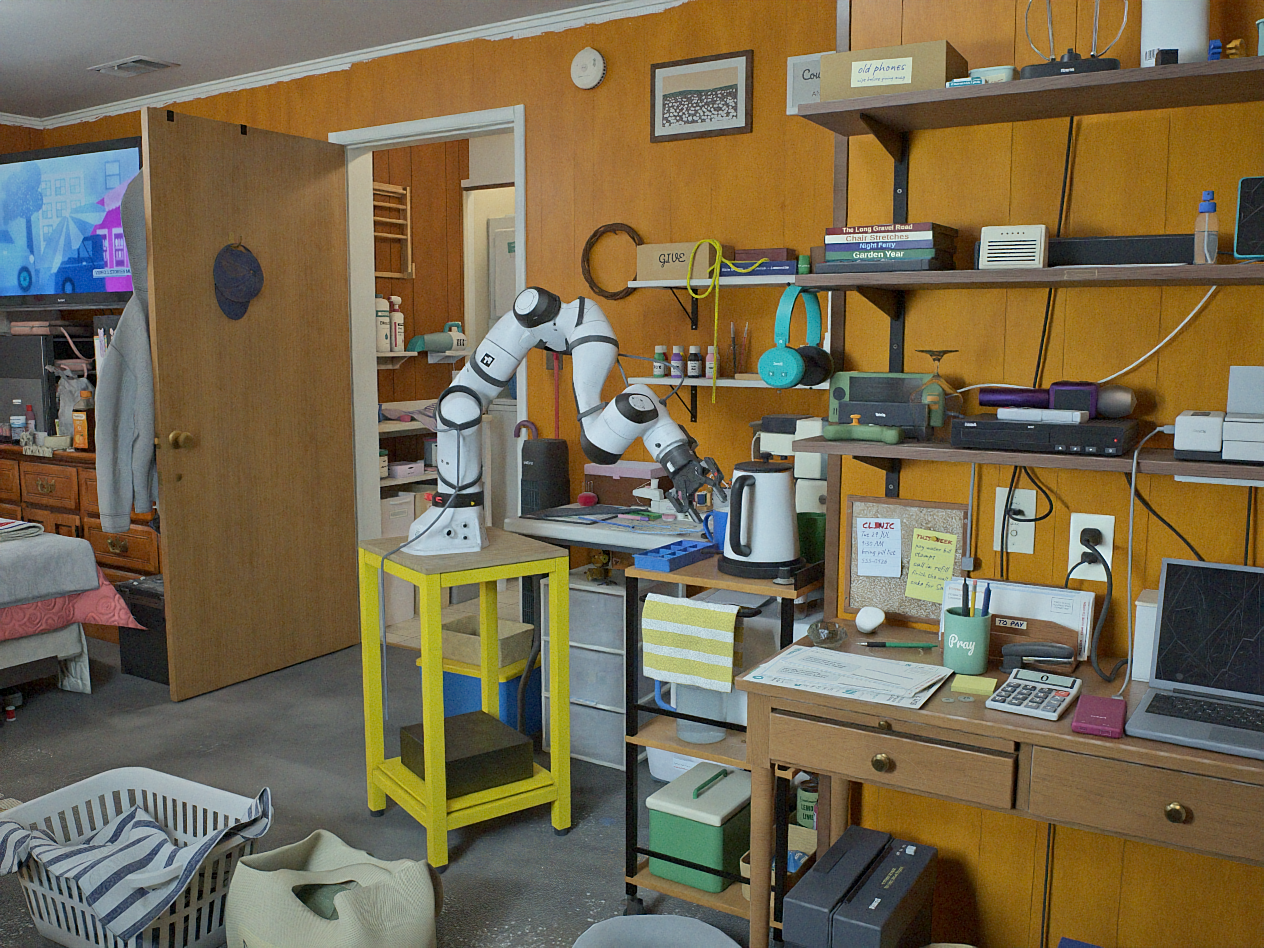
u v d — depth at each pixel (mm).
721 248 3210
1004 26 1811
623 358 3634
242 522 3905
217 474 3798
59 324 4774
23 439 4720
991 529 1917
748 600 2343
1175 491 1751
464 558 2555
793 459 3348
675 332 3519
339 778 3105
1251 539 1698
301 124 4320
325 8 3553
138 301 3565
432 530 2612
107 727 3489
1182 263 1613
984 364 1892
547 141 3702
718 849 2215
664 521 3145
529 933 2292
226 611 3869
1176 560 1598
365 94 4121
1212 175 1672
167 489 3628
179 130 3566
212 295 3727
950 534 1947
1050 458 1613
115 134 4978
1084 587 1843
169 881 2062
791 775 2071
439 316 5366
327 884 2182
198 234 3661
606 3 3487
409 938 2014
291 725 3530
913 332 1953
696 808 2241
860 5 1937
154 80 4516
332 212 4167
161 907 2030
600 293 3612
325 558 4261
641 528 3021
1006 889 1970
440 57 3909
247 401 3888
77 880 1945
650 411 2369
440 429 2577
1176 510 1753
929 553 1972
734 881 2281
